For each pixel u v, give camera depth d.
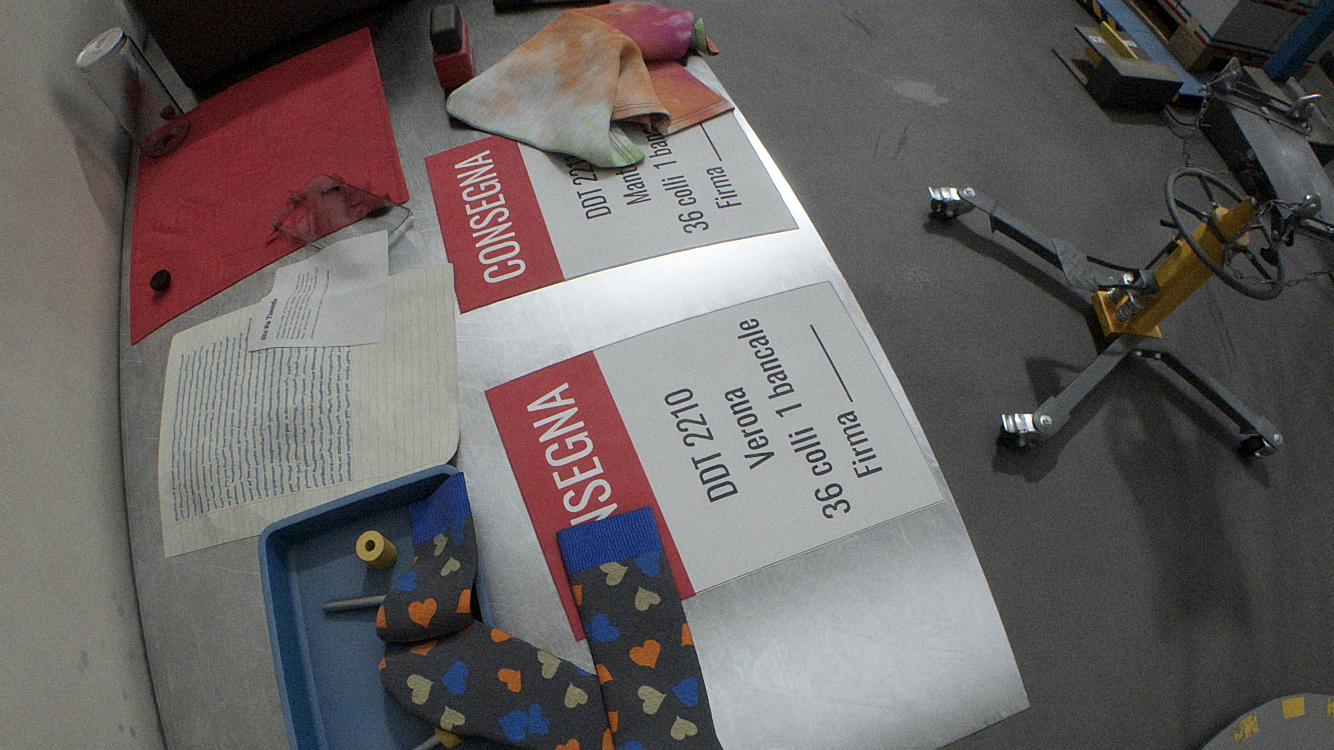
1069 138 1.596
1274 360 1.538
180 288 0.559
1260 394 1.523
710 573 0.535
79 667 0.433
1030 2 1.676
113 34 0.409
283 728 0.522
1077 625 1.451
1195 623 1.456
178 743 0.520
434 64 0.539
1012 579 1.458
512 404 0.546
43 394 0.429
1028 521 1.471
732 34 1.609
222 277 0.560
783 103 1.578
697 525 0.538
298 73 0.589
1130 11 1.601
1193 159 1.613
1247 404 1.518
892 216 1.542
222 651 0.527
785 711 0.528
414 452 0.542
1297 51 1.138
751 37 1.609
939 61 1.615
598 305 0.556
